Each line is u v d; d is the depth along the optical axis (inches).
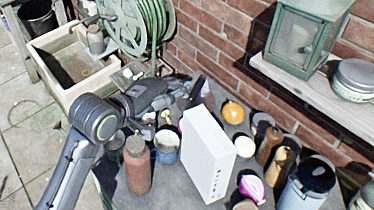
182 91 27.34
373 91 25.53
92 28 73.80
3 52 115.03
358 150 34.67
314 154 40.35
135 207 37.47
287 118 41.63
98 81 77.38
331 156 38.20
